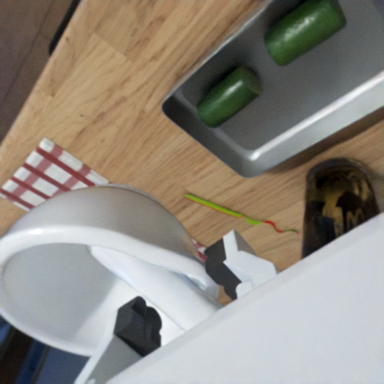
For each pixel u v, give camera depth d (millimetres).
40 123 469
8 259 160
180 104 408
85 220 149
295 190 486
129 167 502
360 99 368
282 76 372
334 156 437
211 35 355
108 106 433
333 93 377
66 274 214
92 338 209
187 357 100
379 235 89
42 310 203
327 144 426
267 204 514
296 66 362
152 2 342
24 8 1271
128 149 478
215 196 518
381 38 334
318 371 75
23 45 1370
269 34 321
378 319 75
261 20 337
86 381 139
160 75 393
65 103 440
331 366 74
